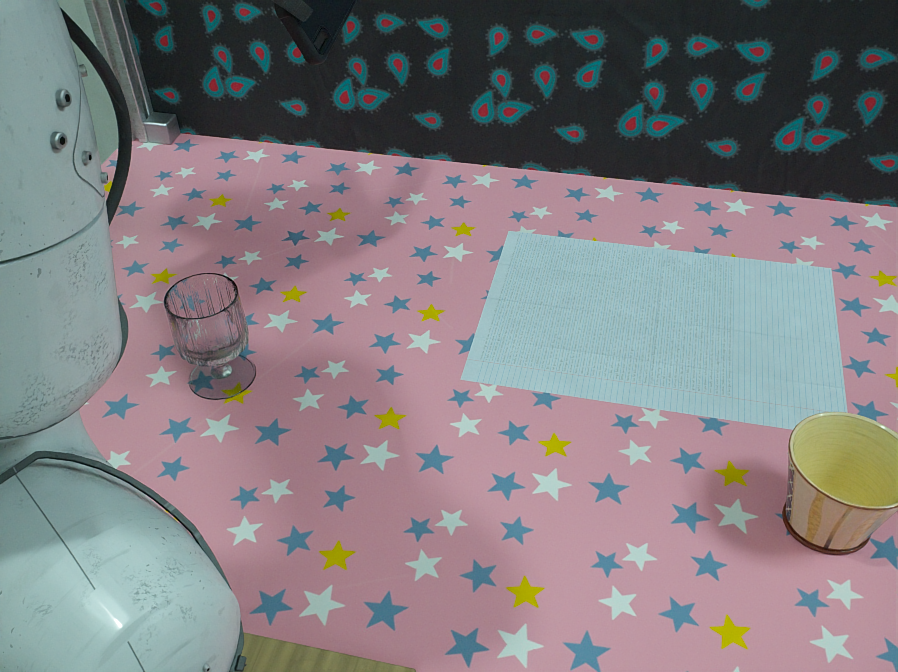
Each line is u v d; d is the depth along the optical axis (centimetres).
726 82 120.7
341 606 82.6
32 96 31.4
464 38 125.3
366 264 120.3
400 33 127.0
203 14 132.3
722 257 119.3
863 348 105.9
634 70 122.6
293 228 126.9
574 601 82.3
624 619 80.9
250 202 132.0
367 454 95.9
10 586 39.4
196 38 135.2
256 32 132.2
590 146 131.6
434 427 98.5
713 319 110.3
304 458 95.7
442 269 119.1
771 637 79.2
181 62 138.6
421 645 79.5
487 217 127.6
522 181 134.3
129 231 127.4
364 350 107.9
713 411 99.1
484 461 94.7
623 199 130.0
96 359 38.3
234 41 134.0
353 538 88.0
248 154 142.0
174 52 137.7
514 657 78.4
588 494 91.2
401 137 138.1
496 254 121.2
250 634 79.6
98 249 36.7
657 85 123.2
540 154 134.4
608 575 84.2
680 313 111.3
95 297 37.1
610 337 108.4
